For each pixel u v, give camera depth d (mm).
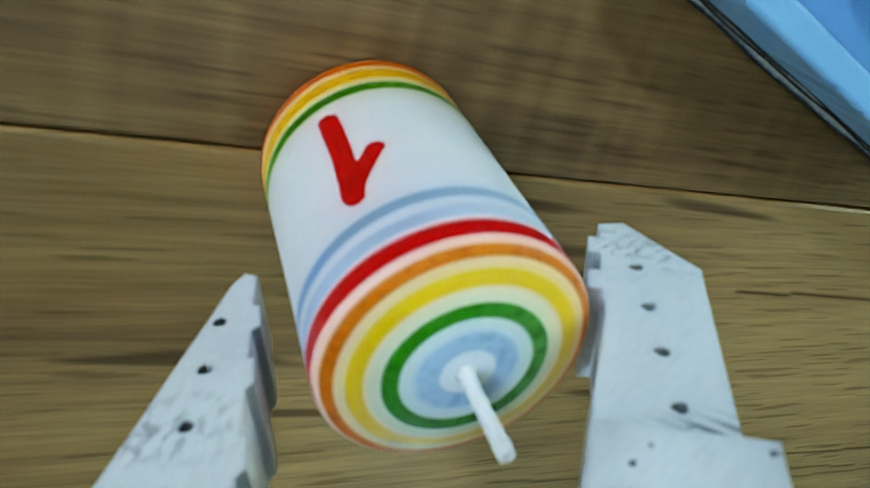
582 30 136
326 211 97
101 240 131
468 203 90
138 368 152
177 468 77
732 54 151
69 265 132
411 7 123
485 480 222
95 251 132
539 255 88
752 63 155
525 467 225
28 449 156
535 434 215
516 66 137
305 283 95
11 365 142
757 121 166
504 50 134
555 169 155
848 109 127
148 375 154
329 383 89
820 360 243
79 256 132
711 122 161
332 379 89
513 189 103
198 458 78
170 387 89
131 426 162
